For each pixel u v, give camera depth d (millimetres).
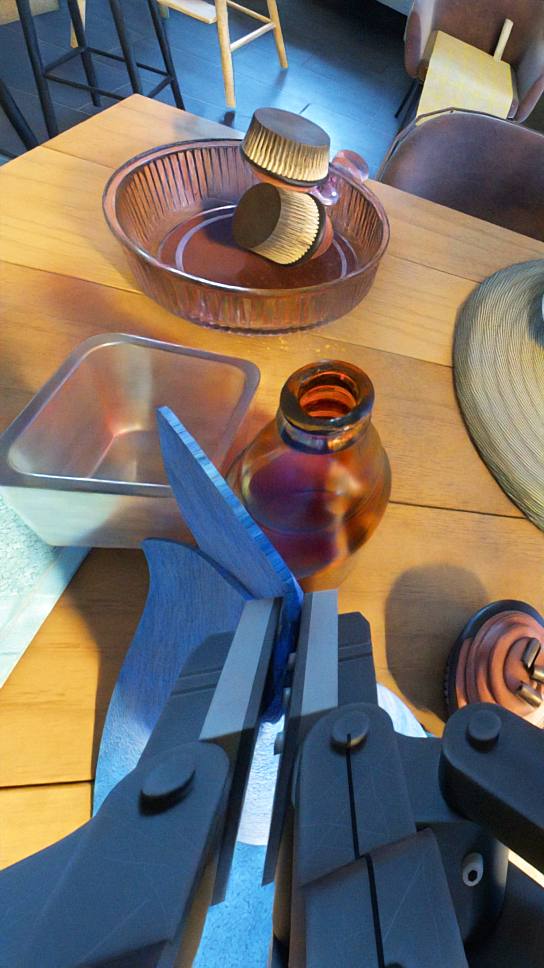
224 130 438
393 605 245
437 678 232
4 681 172
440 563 269
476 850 54
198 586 155
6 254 275
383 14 2774
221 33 1454
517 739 61
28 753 165
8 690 172
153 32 1706
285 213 310
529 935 54
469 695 200
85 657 185
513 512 311
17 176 311
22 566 192
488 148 682
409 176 596
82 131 361
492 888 55
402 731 154
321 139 341
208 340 295
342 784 52
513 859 202
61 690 177
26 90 1259
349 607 235
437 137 619
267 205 313
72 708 176
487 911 54
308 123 348
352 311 363
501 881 56
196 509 123
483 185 714
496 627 217
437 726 220
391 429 311
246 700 64
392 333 366
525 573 287
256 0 2277
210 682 71
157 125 403
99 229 312
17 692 172
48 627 186
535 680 201
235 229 321
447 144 637
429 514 285
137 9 1759
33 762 164
